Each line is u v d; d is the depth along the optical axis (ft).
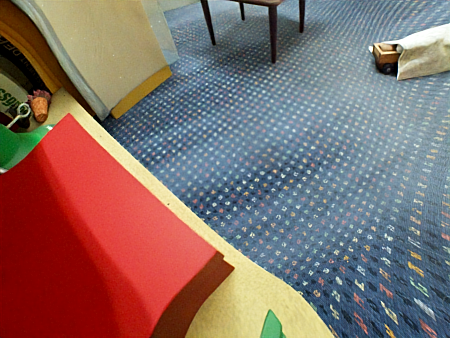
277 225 1.784
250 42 3.514
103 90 2.694
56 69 2.504
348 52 2.927
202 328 0.945
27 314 0.639
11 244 0.775
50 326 0.606
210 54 3.527
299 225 1.742
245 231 1.807
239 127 2.497
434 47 2.203
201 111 2.774
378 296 1.361
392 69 2.461
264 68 3.051
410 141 1.918
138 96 3.104
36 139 1.725
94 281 0.628
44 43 2.248
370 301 1.351
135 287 0.597
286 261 1.574
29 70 3.146
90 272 0.646
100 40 2.422
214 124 2.598
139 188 0.834
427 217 1.558
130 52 2.754
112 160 0.945
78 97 2.871
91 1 2.149
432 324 1.336
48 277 0.671
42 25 2.485
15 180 0.979
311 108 2.464
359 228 1.570
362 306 1.343
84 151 1.011
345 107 2.376
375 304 1.347
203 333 0.937
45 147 1.087
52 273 0.674
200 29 4.103
